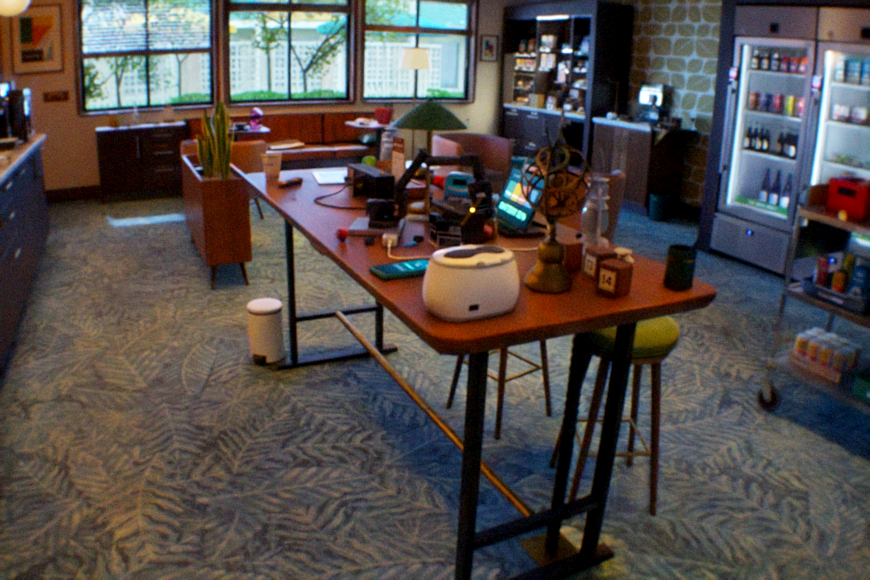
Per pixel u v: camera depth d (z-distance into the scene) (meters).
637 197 6.546
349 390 2.928
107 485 2.150
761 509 2.114
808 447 2.484
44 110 6.296
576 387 1.755
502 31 8.312
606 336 1.929
